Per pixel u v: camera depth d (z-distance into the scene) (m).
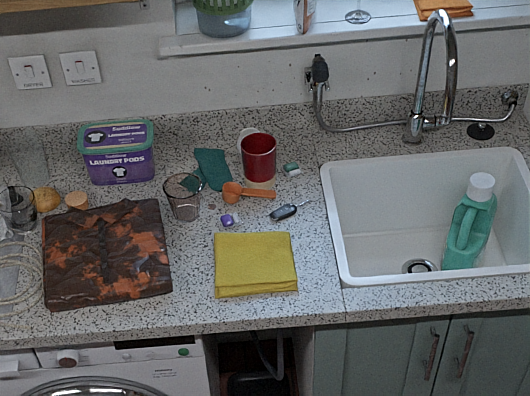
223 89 1.871
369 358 1.802
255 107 1.907
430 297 1.582
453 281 1.605
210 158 1.881
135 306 1.619
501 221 1.941
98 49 1.770
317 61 1.754
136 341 1.680
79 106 1.888
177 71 1.826
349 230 2.017
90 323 1.598
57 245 1.689
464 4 1.716
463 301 1.570
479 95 1.904
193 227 1.756
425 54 1.703
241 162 1.887
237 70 1.832
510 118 1.925
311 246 1.694
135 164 1.811
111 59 1.792
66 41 1.750
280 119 1.930
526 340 1.779
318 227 1.730
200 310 1.600
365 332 1.722
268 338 2.670
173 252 1.710
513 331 1.747
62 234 1.712
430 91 1.901
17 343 1.600
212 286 1.640
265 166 1.760
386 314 1.587
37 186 1.881
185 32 1.753
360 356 1.795
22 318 1.619
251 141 1.793
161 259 1.650
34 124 1.923
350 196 1.925
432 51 1.819
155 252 1.660
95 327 1.590
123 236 1.691
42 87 1.829
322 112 1.920
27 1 1.412
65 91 1.853
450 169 1.874
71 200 1.801
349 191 1.913
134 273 1.618
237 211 1.779
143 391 1.816
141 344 1.690
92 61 1.781
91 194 1.850
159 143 1.954
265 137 1.784
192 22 1.778
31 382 1.791
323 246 1.692
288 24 1.746
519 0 1.745
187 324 1.580
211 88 1.867
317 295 1.605
